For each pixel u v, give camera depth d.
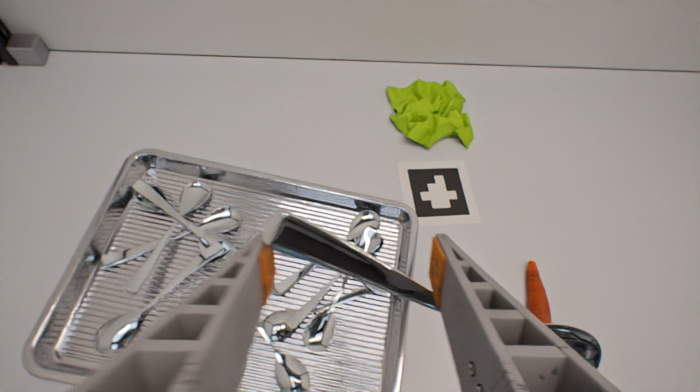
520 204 0.491
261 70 0.536
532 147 0.536
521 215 0.484
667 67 0.640
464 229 0.465
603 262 0.469
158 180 0.443
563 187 0.512
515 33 0.550
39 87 0.479
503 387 0.074
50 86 0.482
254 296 0.116
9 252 0.388
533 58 0.595
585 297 0.445
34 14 0.461
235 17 0.488
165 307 0.382
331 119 0.514
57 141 0.449
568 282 0.451
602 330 0.430
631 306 0.447
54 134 0.453
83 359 0.354
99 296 0.380
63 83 0.486
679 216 0.514
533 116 0.562
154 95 0.495
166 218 0.424
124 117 0.475
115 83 0.496
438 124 0.486
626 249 0.481
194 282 0.397
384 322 0.403
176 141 0.469
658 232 0.498
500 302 0.100
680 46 0.601
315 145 0.492
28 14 0.460
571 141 0.550
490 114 0.553
